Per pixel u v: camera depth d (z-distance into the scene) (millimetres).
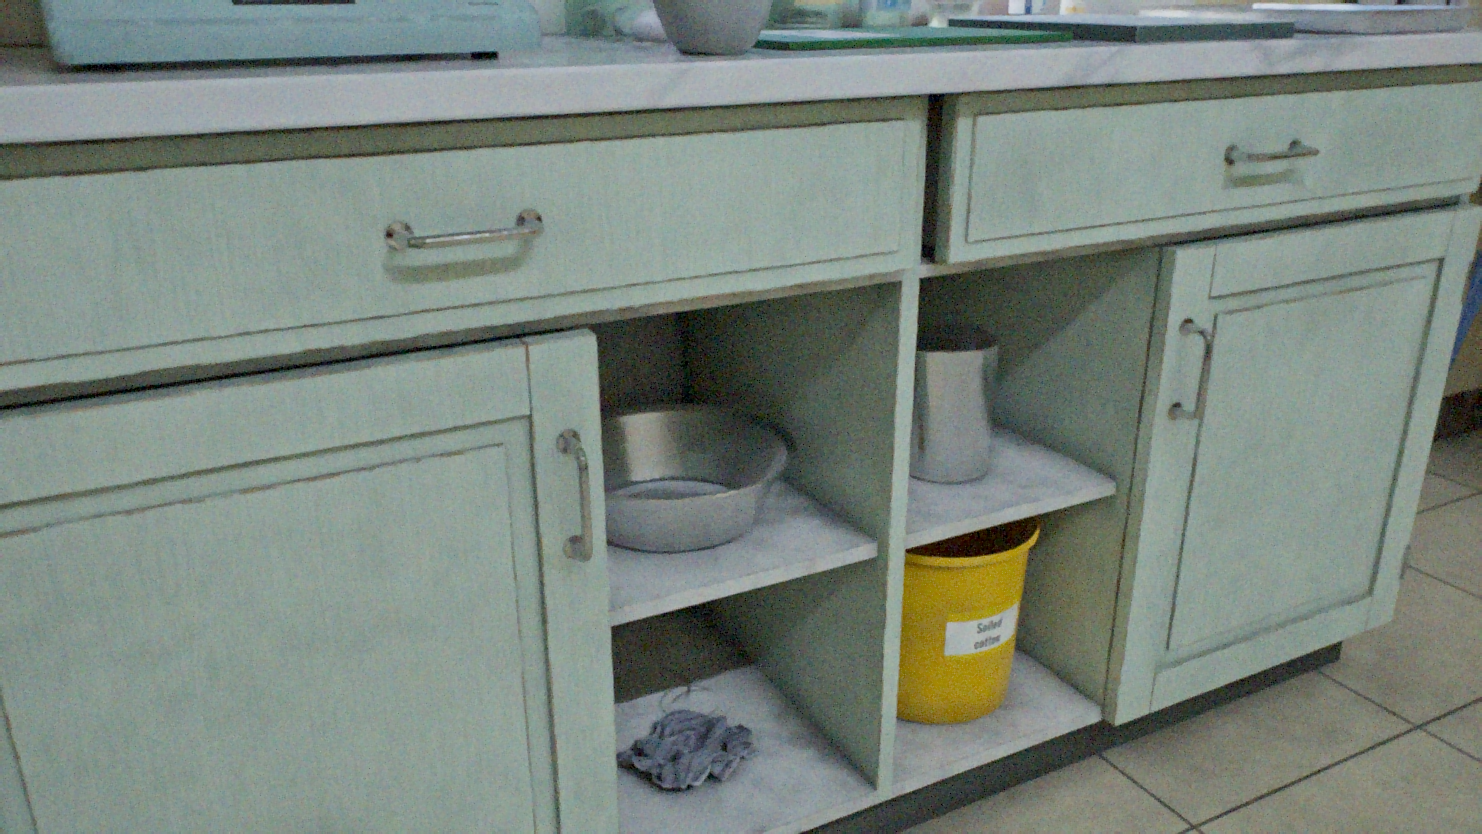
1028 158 1004
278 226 736
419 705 898
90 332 705
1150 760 1417
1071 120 1013
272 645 827
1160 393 1183
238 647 816
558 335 864
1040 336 1324
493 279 813
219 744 831
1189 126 1081
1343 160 1199
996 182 995
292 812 875
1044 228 1037
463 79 735
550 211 817
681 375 1466
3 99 626
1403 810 1331
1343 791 1362
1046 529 1371
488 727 933
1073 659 1367
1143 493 1223
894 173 943
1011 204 1011
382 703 882
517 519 892
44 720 769
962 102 956
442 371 819
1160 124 1064
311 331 769
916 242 1005
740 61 822
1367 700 1534
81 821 802
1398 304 1332
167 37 735
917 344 1283
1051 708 1335
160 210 702
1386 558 1485
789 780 1216
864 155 924
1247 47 1047
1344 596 1479
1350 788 1367
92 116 647
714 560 1084
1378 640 1674
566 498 898
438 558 866
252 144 717
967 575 1227
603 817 1014
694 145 853
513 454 873
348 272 765
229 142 711
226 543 789
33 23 1034
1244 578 1358
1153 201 1090
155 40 732
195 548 780
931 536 1150
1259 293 1218
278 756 856
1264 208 1170
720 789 1203
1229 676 1401
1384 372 1361
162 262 711
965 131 967
